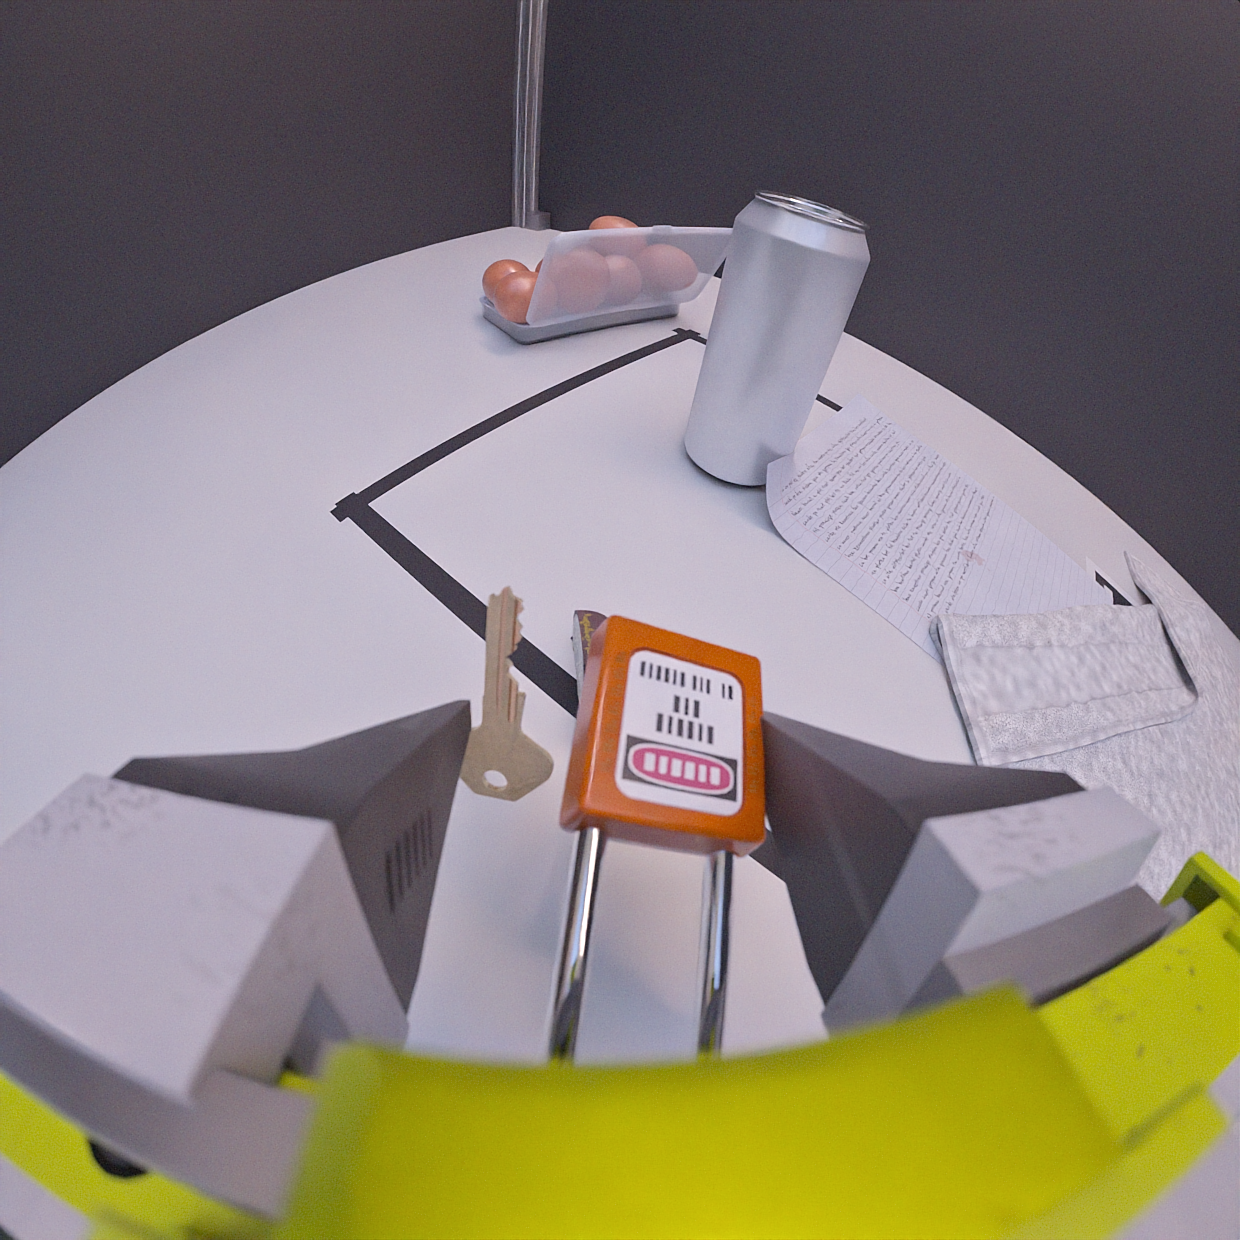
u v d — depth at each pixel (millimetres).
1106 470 350
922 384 423
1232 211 116
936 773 60
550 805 174
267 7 164
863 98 270
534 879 159
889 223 352
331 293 425
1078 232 236
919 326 407
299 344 352
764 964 148
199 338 371
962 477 330
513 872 159
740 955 150
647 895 160
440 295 417
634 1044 131
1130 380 283
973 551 280
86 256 220
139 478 248
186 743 164
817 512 277
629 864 165
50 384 262
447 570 226
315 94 276
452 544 235
